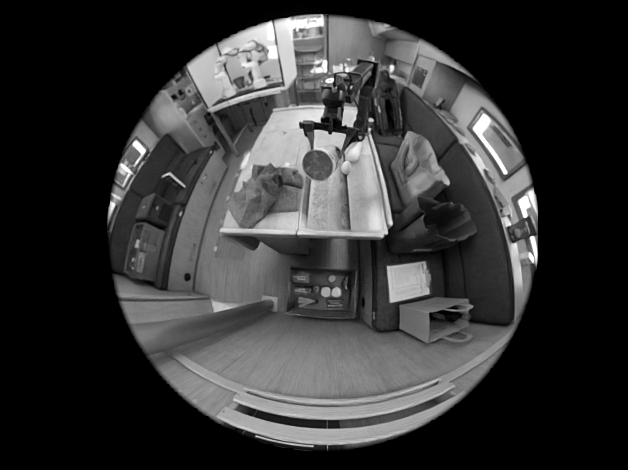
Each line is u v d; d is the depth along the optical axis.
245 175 0.636
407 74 1.074
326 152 0.268
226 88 0.785
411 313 0.544
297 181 0.581
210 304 1.026
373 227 0.529
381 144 1.090
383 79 0.823
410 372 0.255
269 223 0.542
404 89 0.925
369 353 0.426
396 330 0.620
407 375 0.245
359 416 0.108
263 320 0.791
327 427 0.098
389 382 0.235
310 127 0.291
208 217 1.373
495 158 0.489
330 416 0.112
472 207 0.518
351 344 0.525
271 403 0.129
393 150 1.049
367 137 0.728
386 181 0.927
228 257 1.215
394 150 1.049
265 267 1.186
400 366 0.300
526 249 0.308
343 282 1.040
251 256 1.219
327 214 0.550
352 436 0.069
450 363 0.222
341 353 0.444
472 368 0.149
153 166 0.778
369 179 0.608
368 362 0.361
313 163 0.292
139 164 0.664
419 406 0.121
